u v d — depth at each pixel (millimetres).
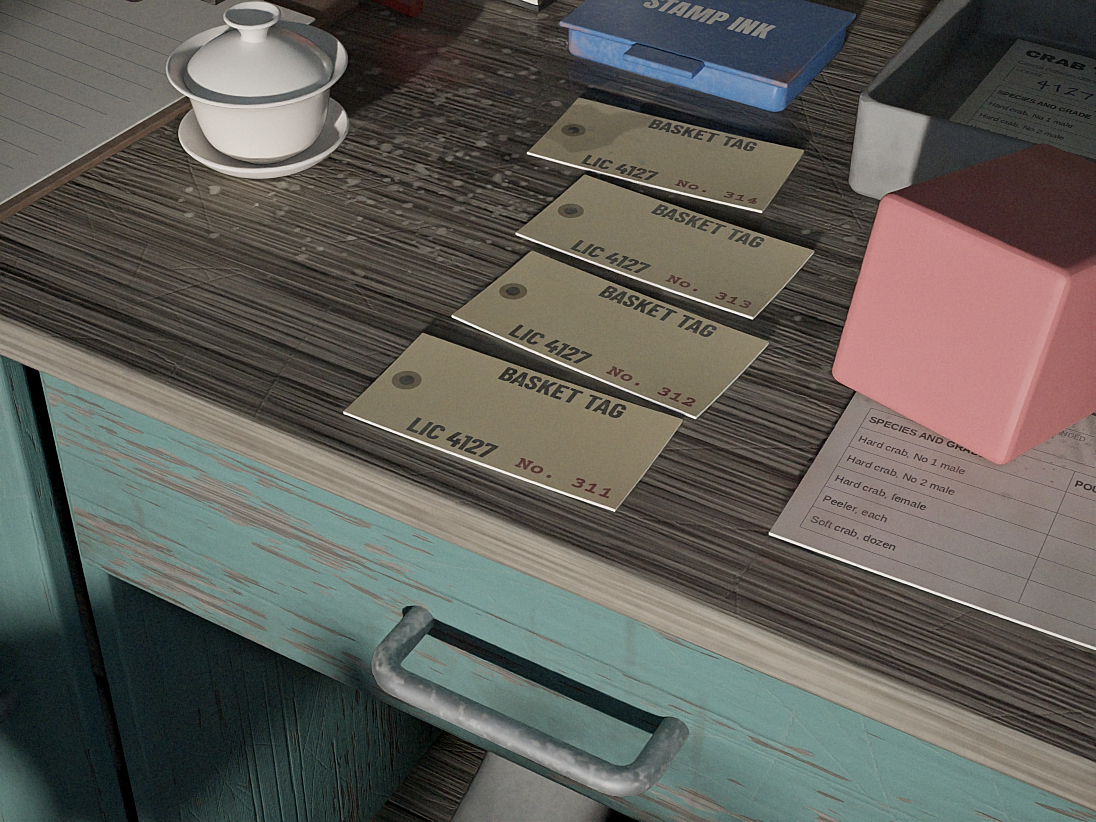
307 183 835
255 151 810
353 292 767
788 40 907
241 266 782
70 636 931
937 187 648
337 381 719
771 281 773
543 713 743
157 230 803
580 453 683
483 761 1233
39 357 748
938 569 635
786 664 615
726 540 648
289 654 820
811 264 786
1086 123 862
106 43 930
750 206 818
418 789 1325
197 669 1012
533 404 707
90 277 774
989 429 630
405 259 787
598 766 680
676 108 892
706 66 894
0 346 759
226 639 1030
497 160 852
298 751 1159
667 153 856
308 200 823
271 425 697
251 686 1074
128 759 1004
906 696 594
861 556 639
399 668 719
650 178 838
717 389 714
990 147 781
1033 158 698
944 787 642
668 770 721
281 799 1160
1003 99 880
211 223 808
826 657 605
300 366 726
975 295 619
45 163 837
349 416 702
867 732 647
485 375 721
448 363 727
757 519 657
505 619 720
